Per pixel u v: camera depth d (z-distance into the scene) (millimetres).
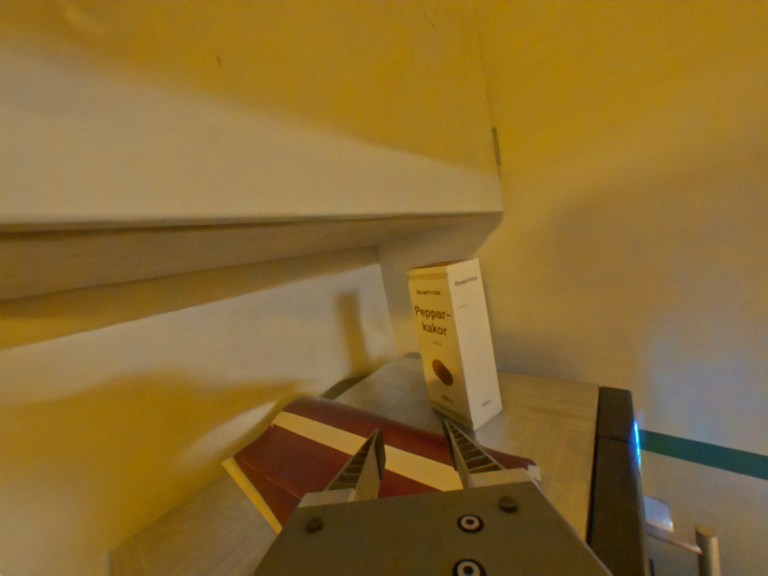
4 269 129
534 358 491
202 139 118
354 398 461
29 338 280
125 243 125
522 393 382
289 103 152
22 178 81
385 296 700
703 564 229
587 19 361
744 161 302
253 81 137
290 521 102
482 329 336
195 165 115
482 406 334
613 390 353
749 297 319
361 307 634
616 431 287
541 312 468
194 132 116
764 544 350
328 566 78
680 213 341
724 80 300
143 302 348
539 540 74
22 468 270
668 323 368
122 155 98
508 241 481
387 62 224
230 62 129
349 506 105
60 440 290
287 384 484
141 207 101
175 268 281
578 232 413
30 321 281
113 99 97
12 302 274
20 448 270
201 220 119
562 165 409
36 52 85
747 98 293
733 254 320
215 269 413
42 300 288
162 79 109
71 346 300
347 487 137
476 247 521
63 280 206
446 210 282
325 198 165
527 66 413
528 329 488
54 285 225
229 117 127
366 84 202
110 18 98
